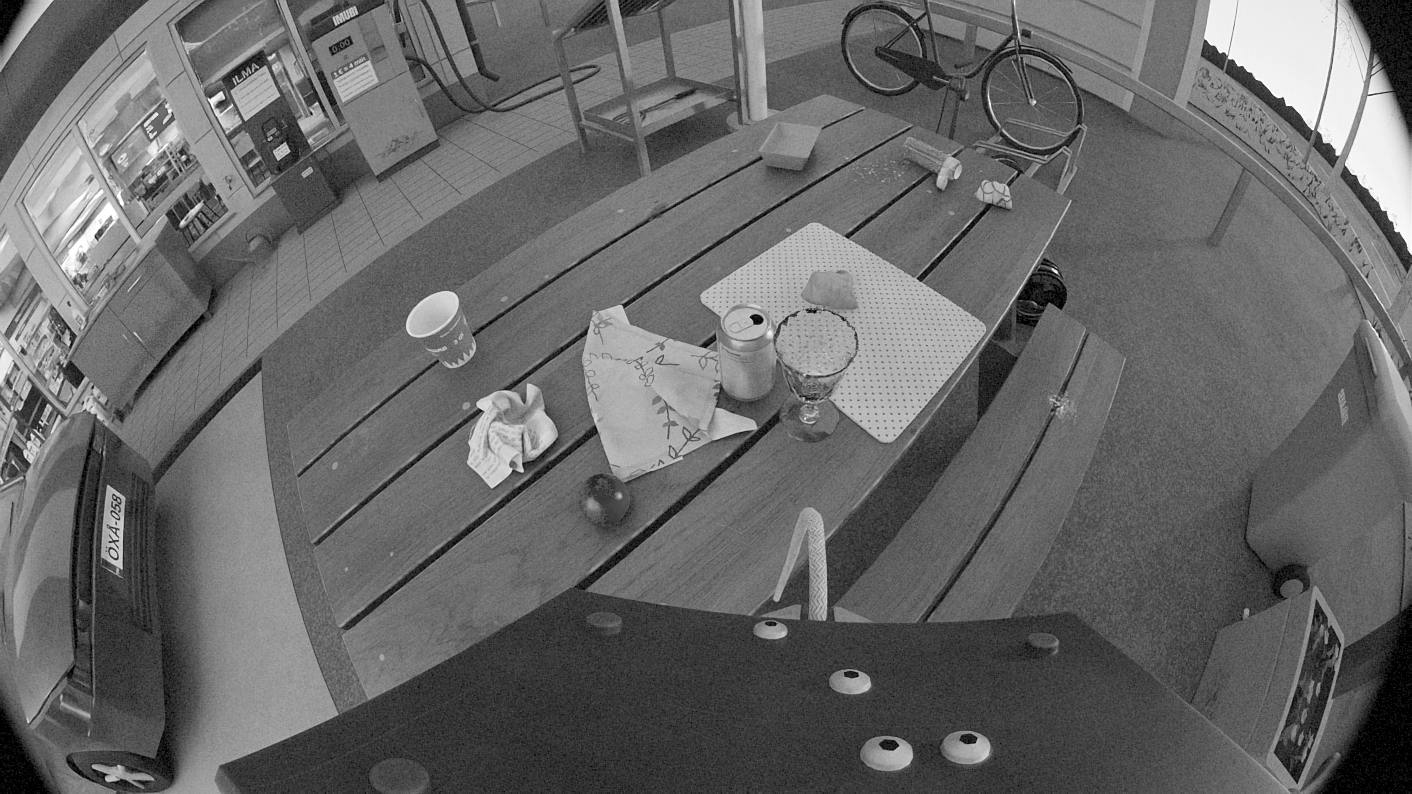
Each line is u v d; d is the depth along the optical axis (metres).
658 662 0.062
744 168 0.921
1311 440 0.516
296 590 1.160
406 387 0.661
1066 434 0.768
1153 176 2.110
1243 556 0.741
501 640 0.063
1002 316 0.607
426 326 0.652
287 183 2.504
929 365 0.567
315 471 0.584
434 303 0.649
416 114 2.849
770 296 0.670
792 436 0.539
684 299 0.692
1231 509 0.856
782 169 0.890
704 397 0.575
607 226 0.832
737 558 0.463
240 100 1.980
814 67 3.215
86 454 0.799
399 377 0.676
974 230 0.727
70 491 0.634
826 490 0.494
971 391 1.343
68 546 0.504
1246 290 1.399
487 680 0.051
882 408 0.540
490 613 0.449
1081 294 1.524
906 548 0.706
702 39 4.043
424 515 0.527
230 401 1.783
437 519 0.523
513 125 3.117
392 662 0.413
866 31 4.027
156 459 1.620
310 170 2.594
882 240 0.728
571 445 0.571
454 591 0.466
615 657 0.063
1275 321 1.231
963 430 1.269
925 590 0.658
